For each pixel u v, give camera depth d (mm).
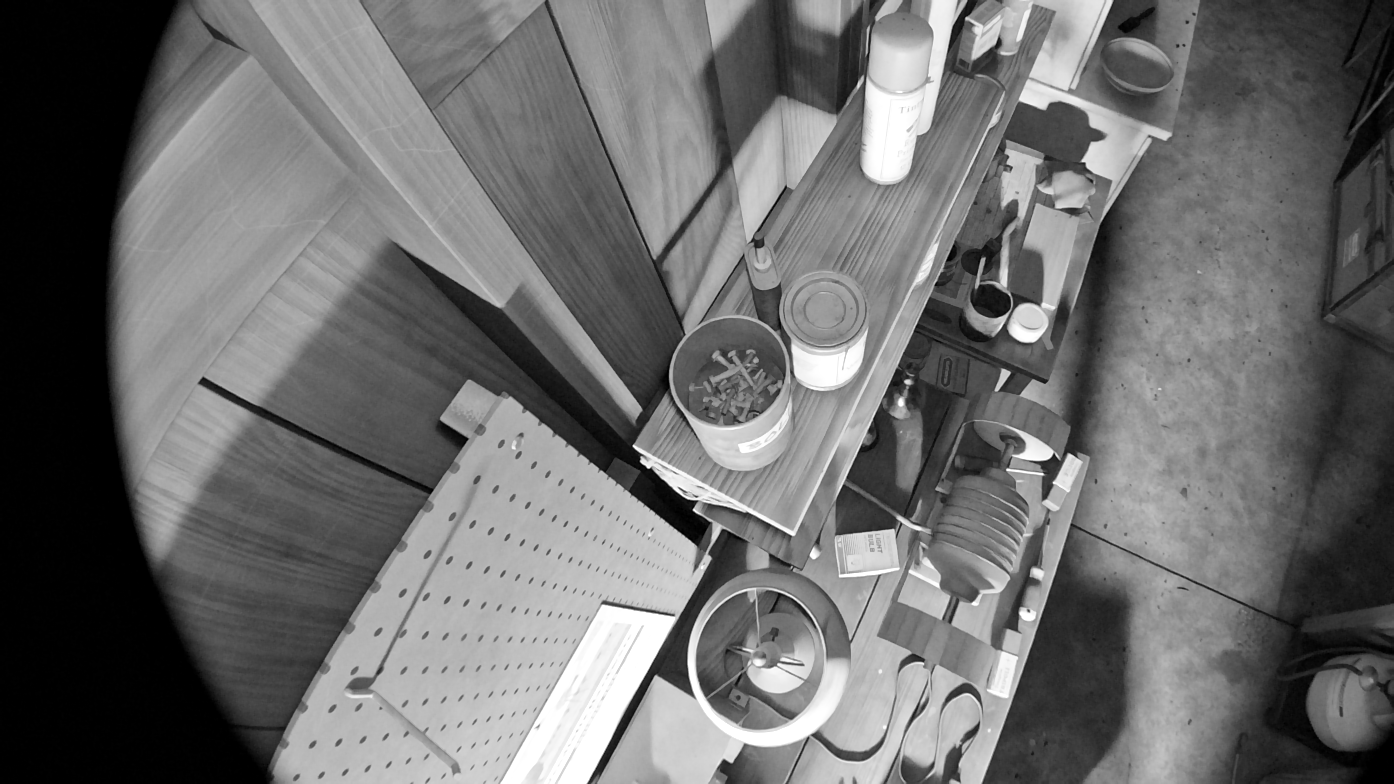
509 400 367
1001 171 1694
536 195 499
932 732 1069
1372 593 1921
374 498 453
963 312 1482
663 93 608
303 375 357
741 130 810
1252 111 2978
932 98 762
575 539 529
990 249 1613
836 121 864
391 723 362
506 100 429
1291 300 2470
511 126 444
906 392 1290
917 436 1324
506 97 428
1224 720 1774
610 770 889
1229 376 2317
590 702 738
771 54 801
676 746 906
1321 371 2320
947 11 651
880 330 682
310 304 345
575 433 718
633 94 565
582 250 589
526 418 391
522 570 460
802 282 593
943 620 982
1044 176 1748
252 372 322
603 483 538
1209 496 2108
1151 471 2155
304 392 362
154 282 217
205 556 321
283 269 278
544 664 566
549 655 570
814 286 597
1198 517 2076
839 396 647
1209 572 1989
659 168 658
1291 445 2184
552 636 560
